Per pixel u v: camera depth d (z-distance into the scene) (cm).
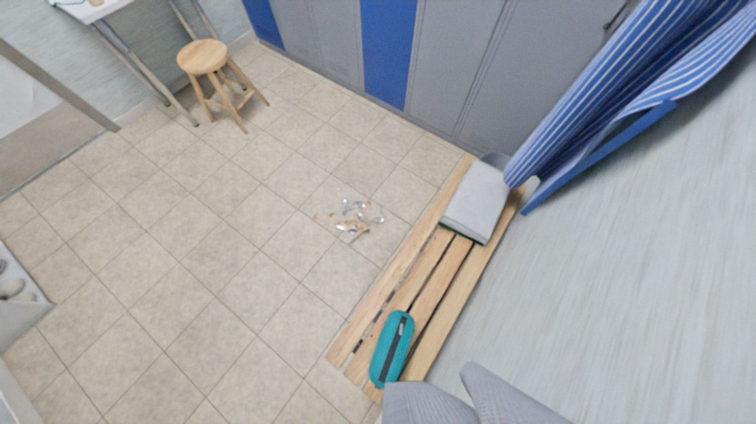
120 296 131.5
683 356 22.5
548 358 37.8
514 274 69.4
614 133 65.4
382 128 177.9
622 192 46.2
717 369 19.9
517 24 98.5
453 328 90.7
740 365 18.9
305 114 183.8
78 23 138.4
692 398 20.2
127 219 149.8
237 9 198.4
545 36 96.1
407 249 94.8
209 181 160.4
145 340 122.9
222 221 148.9
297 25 172.0
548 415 18.0
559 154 75.7
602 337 31.4
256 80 199.0
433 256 93.7
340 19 146.9
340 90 193.9
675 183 35.8
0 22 119.4
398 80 155.8
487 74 120.3
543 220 74.1
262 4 176.8
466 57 120.1
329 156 168.1
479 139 153.1
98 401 112.8
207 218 149.7
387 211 151.0
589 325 34.4
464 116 146.8
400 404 29.9
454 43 118.4
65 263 138.9
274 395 113.4
